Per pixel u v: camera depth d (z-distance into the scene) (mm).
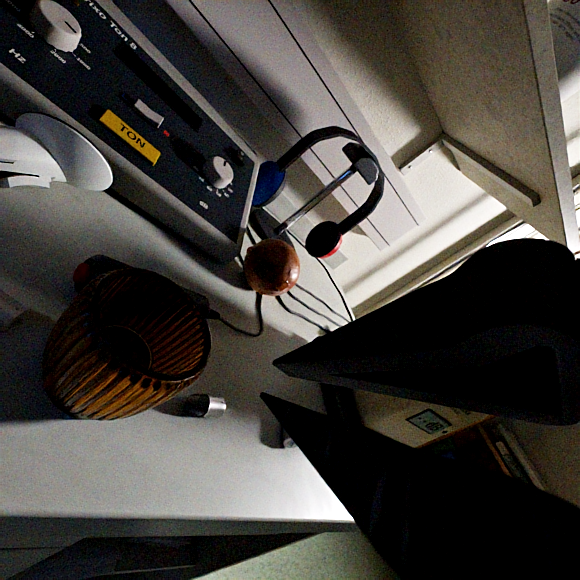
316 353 92
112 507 163
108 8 346
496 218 880
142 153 307
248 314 382
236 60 479
